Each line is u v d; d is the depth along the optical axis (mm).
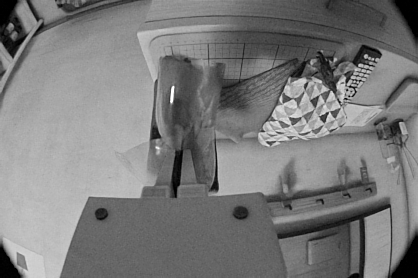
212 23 245
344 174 511
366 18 284
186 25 245
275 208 473
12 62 708
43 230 457
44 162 554
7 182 519
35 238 441
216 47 275
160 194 101
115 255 62
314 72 287
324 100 324
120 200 86
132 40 763
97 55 742
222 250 65
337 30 247
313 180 511
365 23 273
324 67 259
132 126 596
